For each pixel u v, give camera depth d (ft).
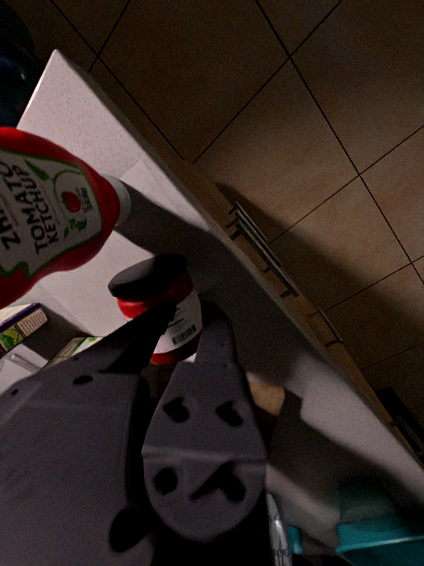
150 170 0.563
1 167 0.273
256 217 3.389
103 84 2.868
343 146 2.877
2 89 3.019
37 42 2.755
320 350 0.773
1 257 0.255
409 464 0.976
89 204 0.409
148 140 3.093
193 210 0.595
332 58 2.523
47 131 0.550
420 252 3.346
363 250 3.428
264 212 3.344
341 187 3.083
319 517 1.290
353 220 3.253
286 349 0.769
